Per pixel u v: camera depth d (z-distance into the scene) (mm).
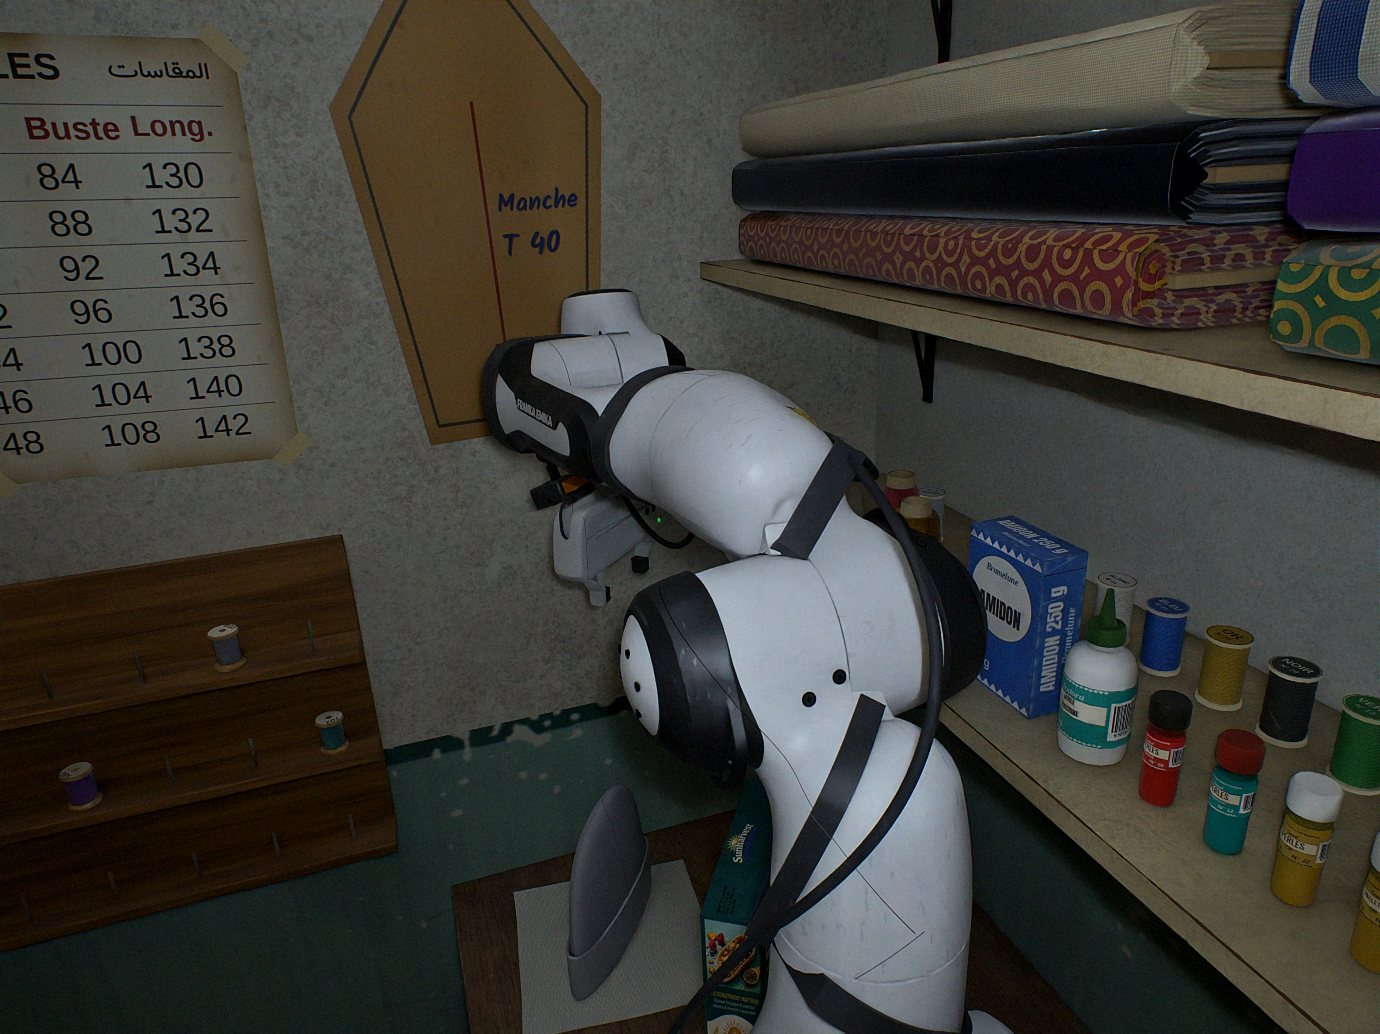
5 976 1100
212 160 908
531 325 1063
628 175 1048
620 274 1081
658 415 603
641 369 808
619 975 1114
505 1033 1046
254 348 974
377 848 1131
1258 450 710
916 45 1044
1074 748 631
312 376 1003
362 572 1091
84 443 949
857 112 751
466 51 952
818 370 1210
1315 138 405
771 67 1064
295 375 997
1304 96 405
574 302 877
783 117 882
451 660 1165
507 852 1285
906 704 520
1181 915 507
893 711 520
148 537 999
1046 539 676
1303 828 487
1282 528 701
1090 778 616
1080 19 811
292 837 1155
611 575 1203
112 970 1143
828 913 454
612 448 641
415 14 927
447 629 1150
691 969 1118
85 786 1003
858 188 764
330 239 966
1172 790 581
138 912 1053
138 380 947
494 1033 1046
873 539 532
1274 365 421
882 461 1264
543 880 1273
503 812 1262
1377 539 634
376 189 965
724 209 1099
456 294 1024
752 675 472
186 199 911
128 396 949
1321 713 676
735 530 528
